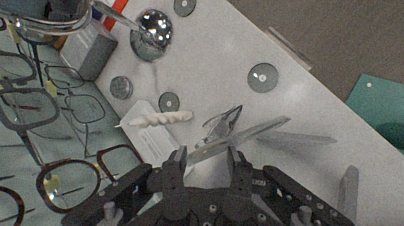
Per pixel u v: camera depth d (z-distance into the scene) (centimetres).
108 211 8.2
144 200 11.5
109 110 48.8
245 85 35.0
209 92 38.1
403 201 26.8
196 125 39.8
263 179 11.7
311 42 94.4
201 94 38.9
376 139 27.6
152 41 40.0
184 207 7.2
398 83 81.0
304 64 34.6
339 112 29.3
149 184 11.9
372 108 85.2
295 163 32.3
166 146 39.7
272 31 36.3
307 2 94.1
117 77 45.0
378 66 84.3
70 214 7.7
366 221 28.7
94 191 17.8
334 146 29.8
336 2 89.2
